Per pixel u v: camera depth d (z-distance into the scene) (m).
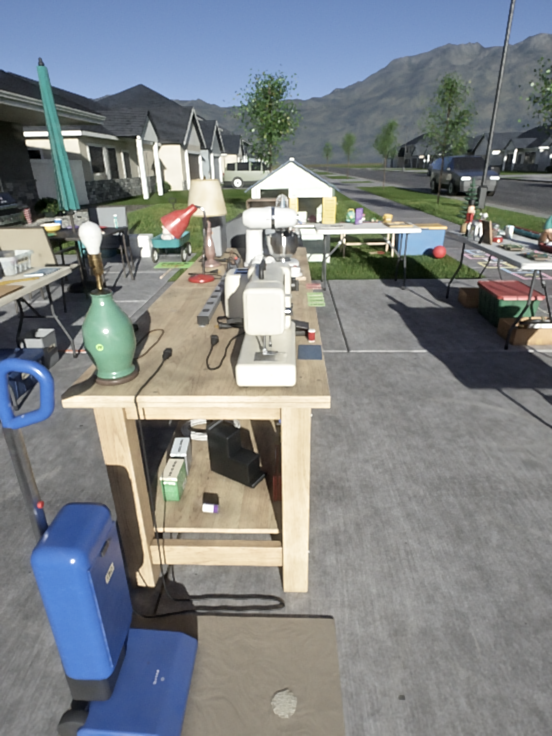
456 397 3.000
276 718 1.275
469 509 2.034
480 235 4.322
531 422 2.697
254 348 1.354
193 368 1.416
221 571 1.748
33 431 2.709
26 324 4.588
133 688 1.280
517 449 2.448
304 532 1.531
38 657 1.453
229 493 1.836
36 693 1.353
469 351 3.739
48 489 2.215
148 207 17.397
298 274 2.472
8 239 4.551
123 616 1.239
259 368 1.242
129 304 5.189
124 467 1.444
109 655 1.148
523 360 3.533
